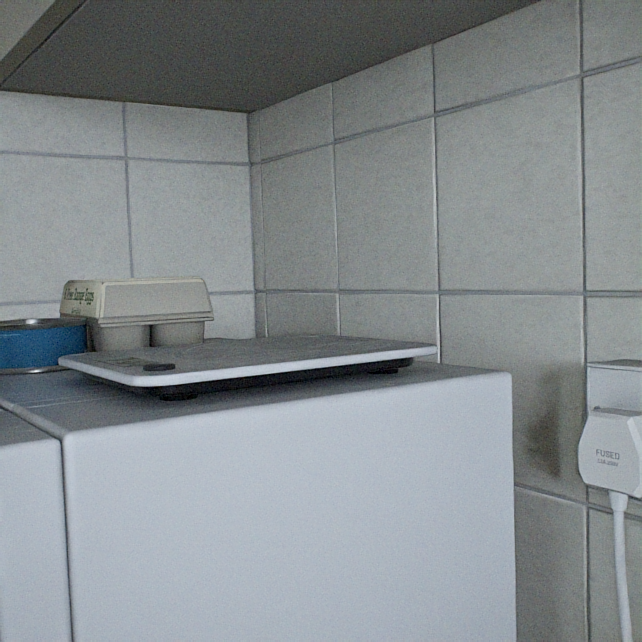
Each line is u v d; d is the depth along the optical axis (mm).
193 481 402
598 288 553
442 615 500
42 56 678
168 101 871
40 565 362
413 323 722
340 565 455
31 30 609
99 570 377
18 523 356
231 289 944
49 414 420
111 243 861
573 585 588
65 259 835
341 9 583
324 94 816
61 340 617
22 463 356
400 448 476
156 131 885
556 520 598
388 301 750
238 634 419
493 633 526
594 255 554
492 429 519
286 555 434
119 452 380
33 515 360
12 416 429
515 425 626
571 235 569
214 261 930
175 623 399
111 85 789
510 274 620
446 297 683
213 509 409
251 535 422
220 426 409
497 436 521
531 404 611
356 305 793
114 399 464
